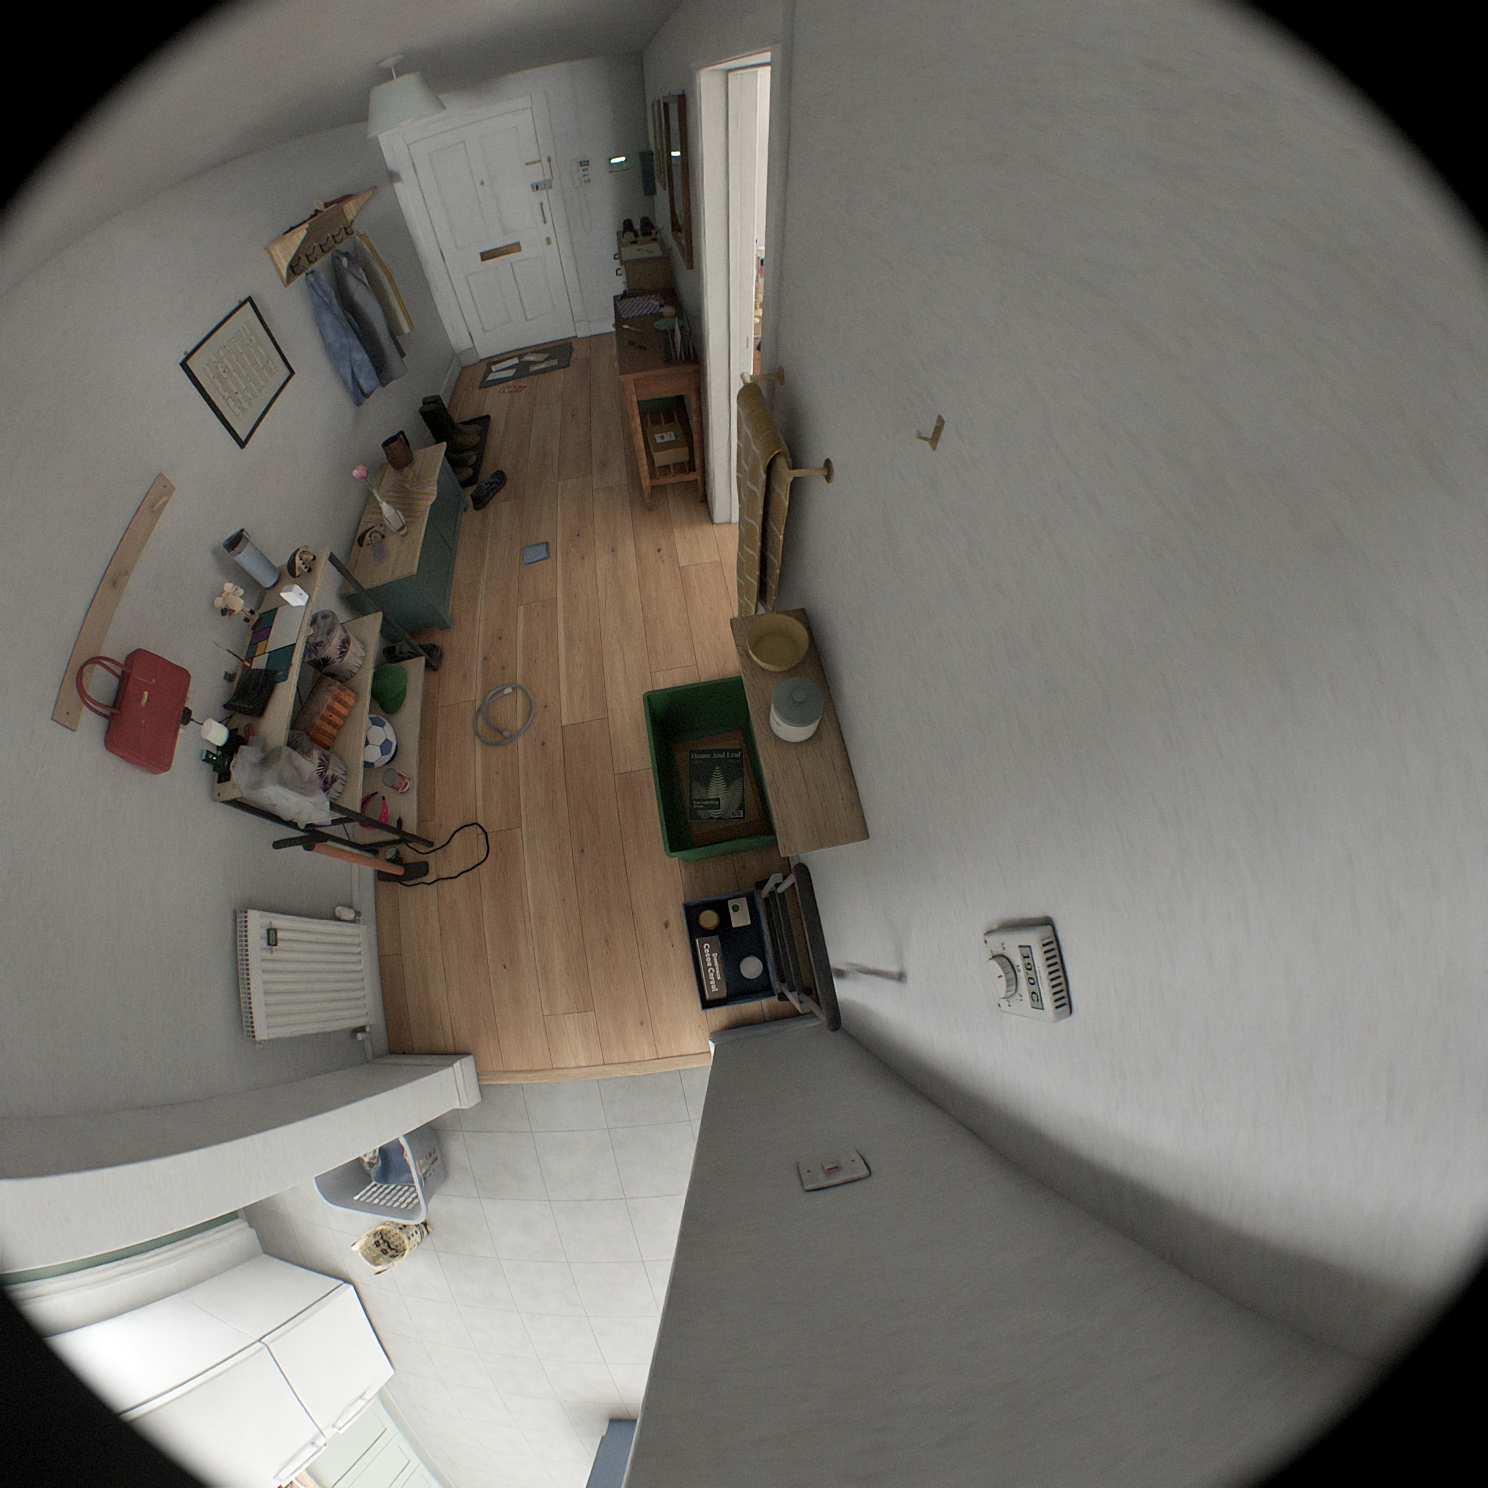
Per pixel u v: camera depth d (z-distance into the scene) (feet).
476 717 6.778
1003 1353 0.527
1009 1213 1.101
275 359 3.913
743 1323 0.862
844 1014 4.469
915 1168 1.616
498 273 8.490
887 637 2.143
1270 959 0.537
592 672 7.068
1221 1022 0.630
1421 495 0.200
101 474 1.853
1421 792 0.275
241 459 3.759
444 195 6.086
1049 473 0.938
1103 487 0.795
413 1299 3.696
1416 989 0.241
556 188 6.775
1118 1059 0.930
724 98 2.243
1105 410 0.712
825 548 2.734
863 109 0.839
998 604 1.287
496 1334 3.621
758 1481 0.294
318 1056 3.954
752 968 5.351
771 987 5.584
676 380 5.934
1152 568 0.735
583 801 6.412
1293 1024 0.462
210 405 3.025
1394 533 0.260
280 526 4.650
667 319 6.139
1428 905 0.249
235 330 3.021
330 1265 3.691
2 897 0.990
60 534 1.552
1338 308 0.190
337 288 4.821
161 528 2.743
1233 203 0.228
